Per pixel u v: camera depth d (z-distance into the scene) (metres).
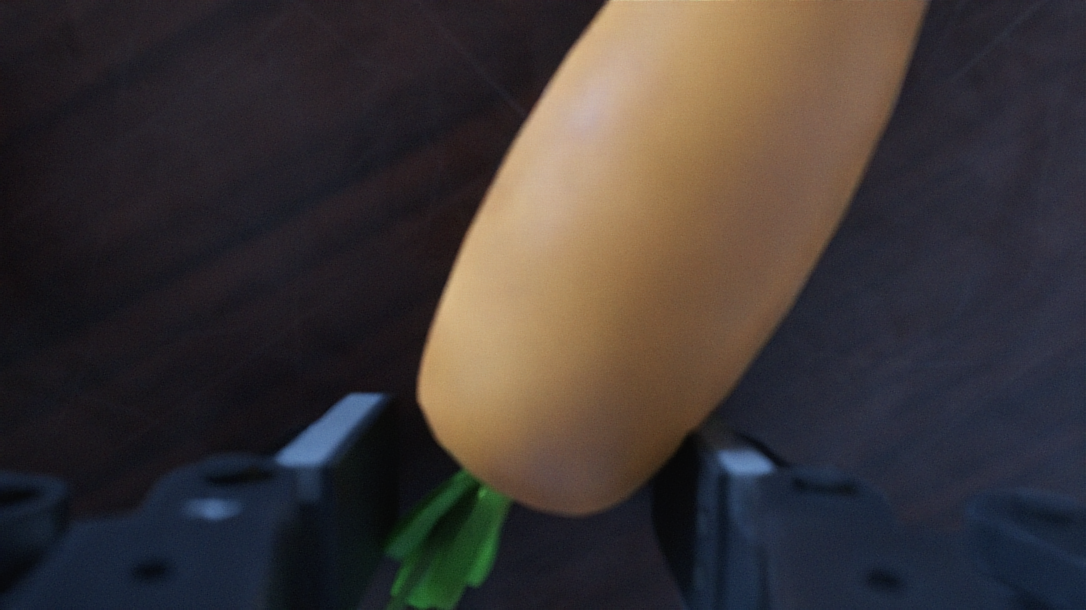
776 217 0.078
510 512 0.122
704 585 0.082
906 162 0.118
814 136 0.076
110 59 0.111
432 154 0.115
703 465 0.084
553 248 0.079
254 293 0.116
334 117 0.114
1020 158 0.119
